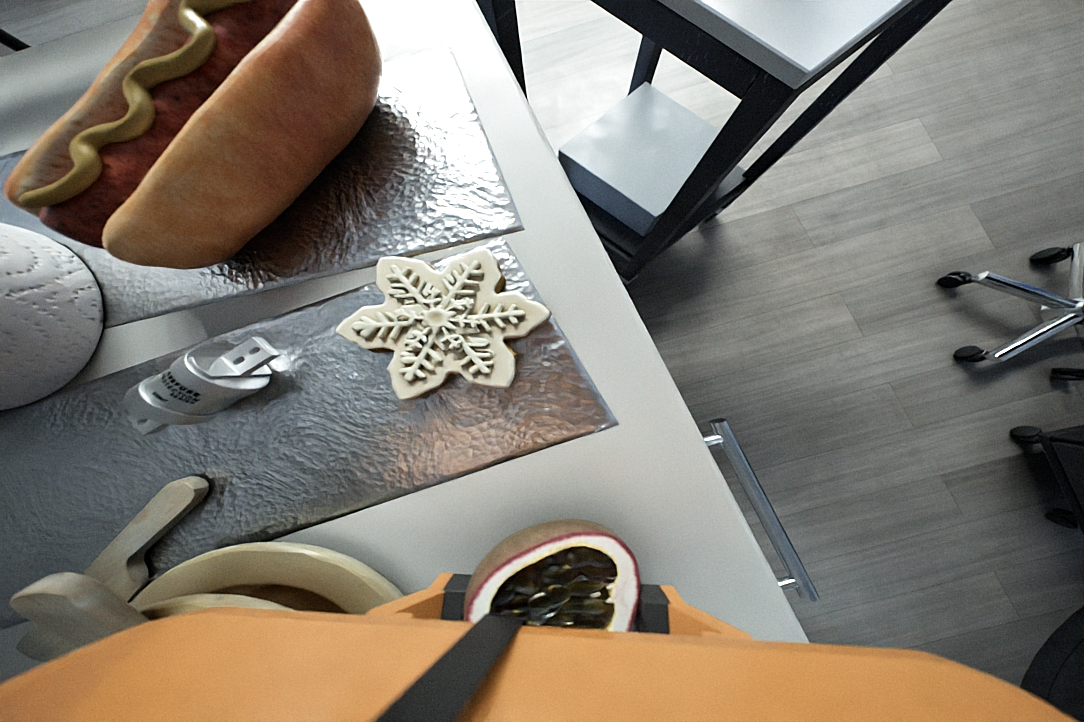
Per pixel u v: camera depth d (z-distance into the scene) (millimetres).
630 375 140
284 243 147
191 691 60
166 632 75
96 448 147
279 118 113
